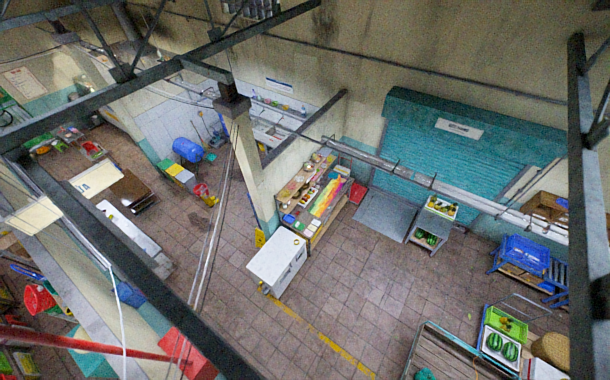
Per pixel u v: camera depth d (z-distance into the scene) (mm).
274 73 5366
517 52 2906
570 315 929
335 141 3103
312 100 5252
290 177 4115
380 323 4089
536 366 3336
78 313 2158
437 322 4074
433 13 3114
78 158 7032
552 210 3775
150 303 4147
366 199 5703
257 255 4048
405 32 3429
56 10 3770
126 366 1898
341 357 3799
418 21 3260
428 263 4734
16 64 6295
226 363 936
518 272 4203
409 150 4619
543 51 2777
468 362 3317
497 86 3235
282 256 4024
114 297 2973
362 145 5283
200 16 5510
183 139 6126
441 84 3604
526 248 4157
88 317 2134
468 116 3394
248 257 4918
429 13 3138
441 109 3524
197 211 5694
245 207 5731
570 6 2459
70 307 2193
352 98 4643
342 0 3620
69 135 6891
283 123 6332
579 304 915
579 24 2501
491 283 4458
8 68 6215
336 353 3834
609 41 1796
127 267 1198
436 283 4486
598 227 1071
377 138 4929
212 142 6999
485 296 4316
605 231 1057
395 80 3952
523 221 2319
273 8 3126
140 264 1206
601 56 2558
